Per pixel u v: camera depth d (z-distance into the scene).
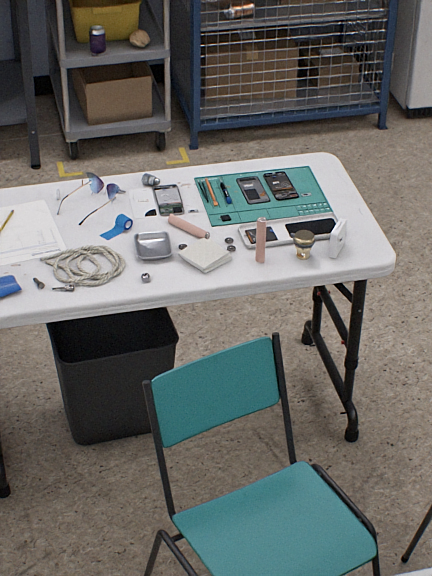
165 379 2.706
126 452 3.573
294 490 2.854
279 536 2.740
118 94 4.816
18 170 4.863
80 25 4.682
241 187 3.417
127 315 3.616
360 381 3.845
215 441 3.616
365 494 3.445
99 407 3.489
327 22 5.513
